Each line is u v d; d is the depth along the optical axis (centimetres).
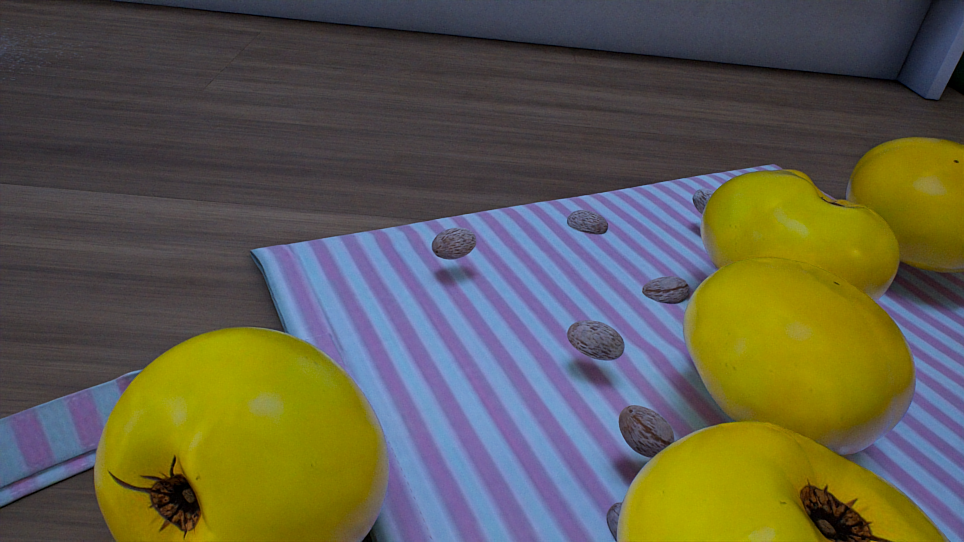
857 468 20.4
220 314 35.4
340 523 19.6
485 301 37.3
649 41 82.3
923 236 39.3
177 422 19.8
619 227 45.7
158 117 54.5
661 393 32.8
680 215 48.2
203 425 19.2
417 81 67.6
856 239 31.7
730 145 61.9
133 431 20.2
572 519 26.3
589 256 42.4
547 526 25.9
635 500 20.0
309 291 36.3
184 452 19.1
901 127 70.8
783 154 61.4
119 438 20.3
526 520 26.0
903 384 25.0
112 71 61.6
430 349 33.5
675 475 19.5
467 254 41.2
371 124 57.6
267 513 18.7
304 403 19.8
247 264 39.2
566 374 33.1
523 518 26.1
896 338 25.7
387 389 30.9
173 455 19.9
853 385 23.9
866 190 41.6
